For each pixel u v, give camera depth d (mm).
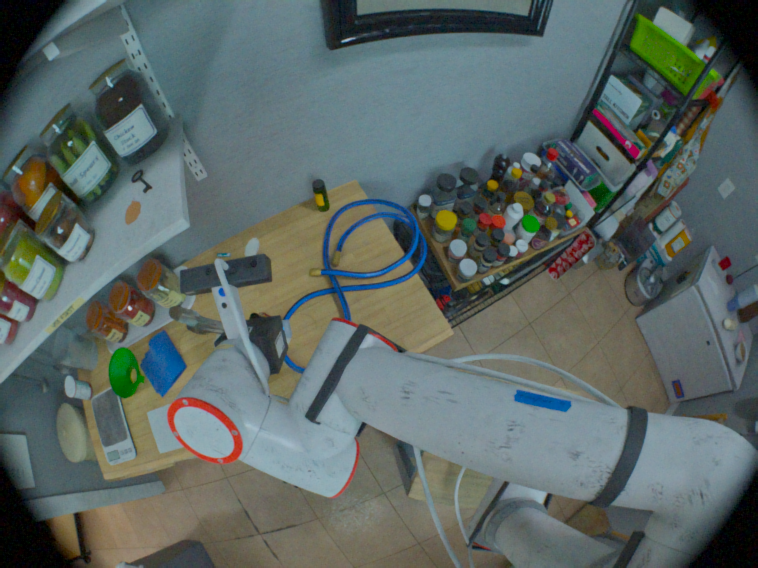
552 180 1021
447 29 466
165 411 577
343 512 1185
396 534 1131
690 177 1109
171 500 1105
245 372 288
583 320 1577
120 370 578
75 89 206
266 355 374
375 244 761
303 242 764
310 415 258
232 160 575
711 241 1094
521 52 629
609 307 1606
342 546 1094
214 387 235
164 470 1186
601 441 136
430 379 233
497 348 1527
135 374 609
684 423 107
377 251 753
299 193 782
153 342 609
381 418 239
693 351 1049
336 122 636
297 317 686
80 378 578
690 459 83
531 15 481
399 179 948
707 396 936
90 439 645
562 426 158
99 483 672
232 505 1154
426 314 690
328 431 261
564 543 185
